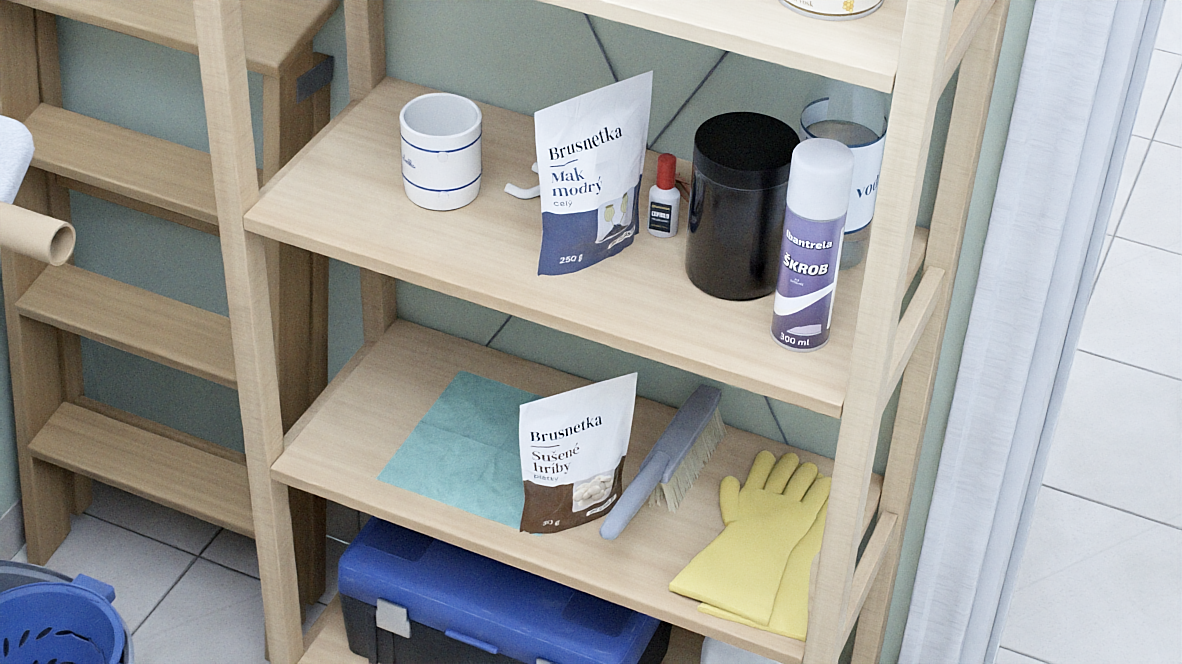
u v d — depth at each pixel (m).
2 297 2.407
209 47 1.775
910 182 1.536
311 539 2.462
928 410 2.055
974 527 2.118
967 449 2.060
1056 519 2.739
